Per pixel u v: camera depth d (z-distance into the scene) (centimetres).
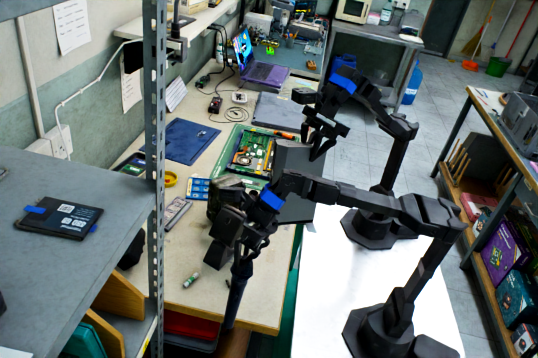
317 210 145.7
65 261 54.9
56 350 46.4
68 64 104.6
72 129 113.7
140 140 158.2
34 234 57.8
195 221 125.9
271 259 118.2
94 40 114.3
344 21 369.4
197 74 222.4
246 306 103.3
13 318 46.9
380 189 130.7
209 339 139.4
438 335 109.5
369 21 376.6
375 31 358.0
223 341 151.2
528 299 180.6
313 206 101.0
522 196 194.4
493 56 630.8
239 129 178.7
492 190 288.6
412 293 90.6
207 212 125.2
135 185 70.7
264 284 110.2
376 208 77.8
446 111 456.6
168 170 145.2
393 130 107.2
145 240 115.8
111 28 122.1
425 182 319.3
